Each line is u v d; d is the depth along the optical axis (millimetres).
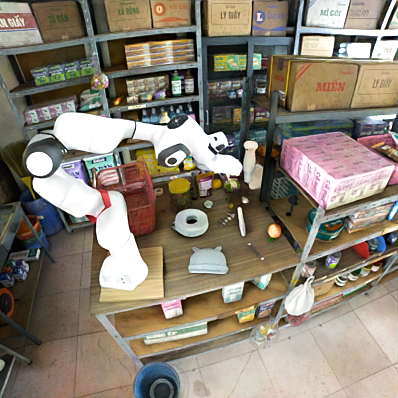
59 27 1519
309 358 1578
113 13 1567
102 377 1517
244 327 1486
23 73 1880
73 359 1604
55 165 608
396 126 1424
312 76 1093
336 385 1426
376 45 2223
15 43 1500
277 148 1587
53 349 1654
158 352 1386
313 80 1107
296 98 1150
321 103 1201
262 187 1421
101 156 2335
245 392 1438
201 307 1285
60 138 621
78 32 1578
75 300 1997
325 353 1593
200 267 1076
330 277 1390
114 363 1596
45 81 1716
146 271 1064
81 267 2281
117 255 911
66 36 1568
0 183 2153
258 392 1433
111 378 1514
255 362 1590
